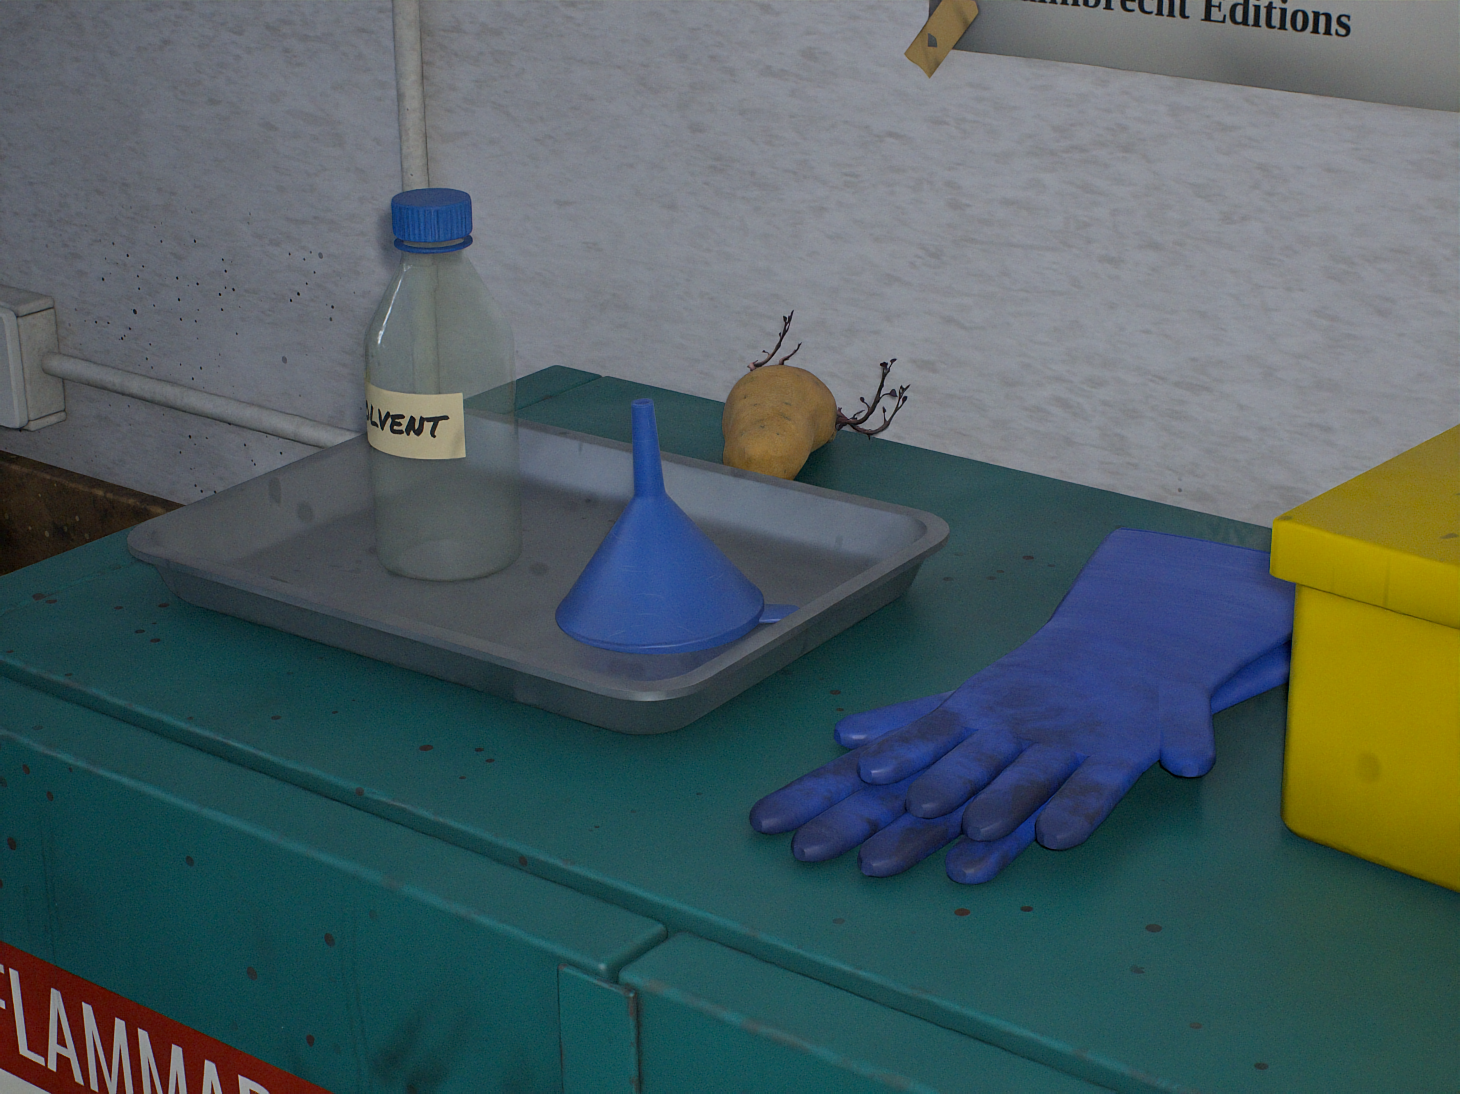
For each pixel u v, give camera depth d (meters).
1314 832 0.993
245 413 1.745
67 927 1.134
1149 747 1.031
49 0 1.769
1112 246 1.335
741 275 1.484
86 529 1.852
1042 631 1.134
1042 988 0.907
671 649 1.158
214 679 1.150
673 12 1.458
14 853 1.141
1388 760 0.963
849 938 0.940
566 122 1.528
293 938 1.040
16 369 1.848
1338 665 0.966
